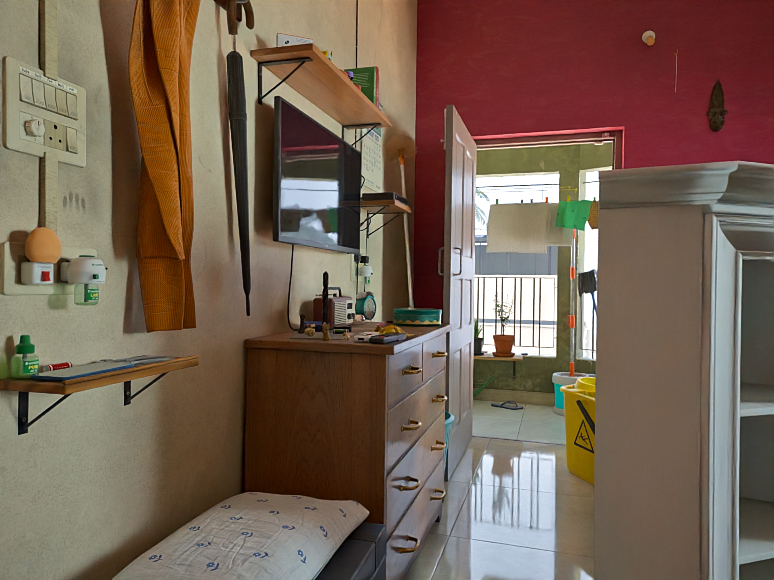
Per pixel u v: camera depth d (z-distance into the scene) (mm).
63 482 1052
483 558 2002
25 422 973
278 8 1818
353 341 1588
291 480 1586
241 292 1625
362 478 1525
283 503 1314
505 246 4234
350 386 1535
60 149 1024
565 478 2844
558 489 2689
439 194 3527
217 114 1500
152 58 1177
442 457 2299
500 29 3417
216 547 1090
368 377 1520
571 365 4252
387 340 1545
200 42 1427
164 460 1319
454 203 2805
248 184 1654
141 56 1164
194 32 1289
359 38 2552
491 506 2468
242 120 1511
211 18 1471
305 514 1260
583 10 3282
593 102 3266
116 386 1171
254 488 1620
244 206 1541
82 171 1081
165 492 1324
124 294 1188
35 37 985
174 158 1175
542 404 4571
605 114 3248
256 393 1617
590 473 2764
